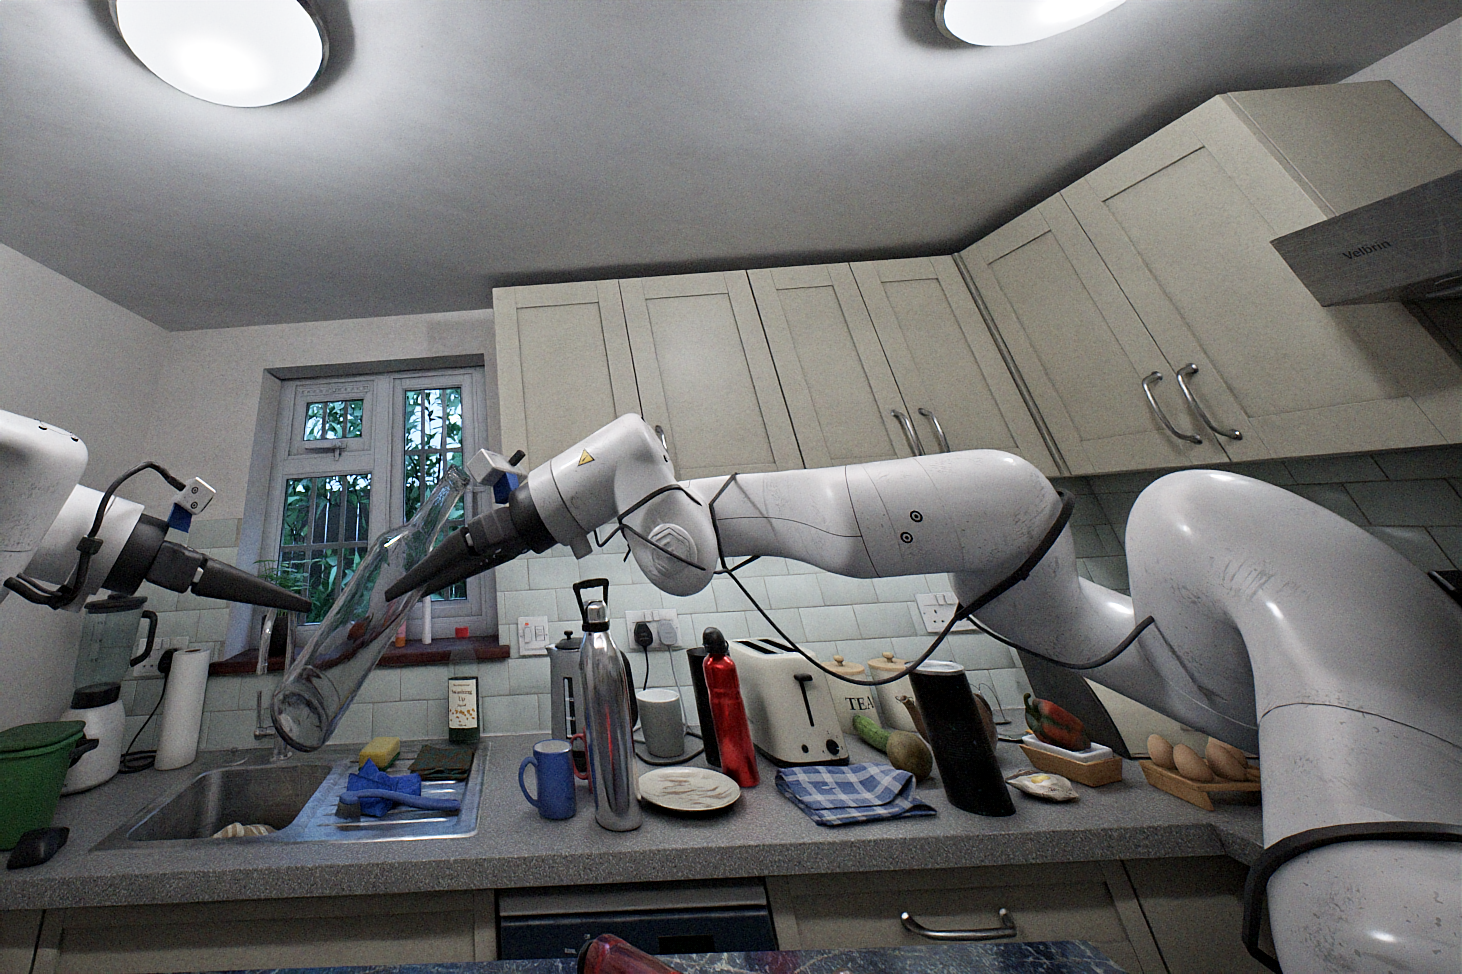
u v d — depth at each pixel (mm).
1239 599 322
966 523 431
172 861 1002
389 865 960
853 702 1380
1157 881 929
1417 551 1082
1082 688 1246
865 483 471
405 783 1220
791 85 1055
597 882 936
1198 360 1143
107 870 987
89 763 1324
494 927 947
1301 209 980
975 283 1672
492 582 1809
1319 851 237
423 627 1694
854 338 1632
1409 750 249
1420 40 1036
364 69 958
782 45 962
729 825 1007
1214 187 1103
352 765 1374
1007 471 440
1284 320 1017
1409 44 1048
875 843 939
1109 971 731
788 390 1574
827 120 1159
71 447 464
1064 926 917
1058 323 1437
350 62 942
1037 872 942
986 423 1512
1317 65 1088
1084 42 996
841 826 982
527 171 1267
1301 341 998
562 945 919
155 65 827
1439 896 209
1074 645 419
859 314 1665
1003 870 945
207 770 1381
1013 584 425
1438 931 204
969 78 1066
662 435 1499
